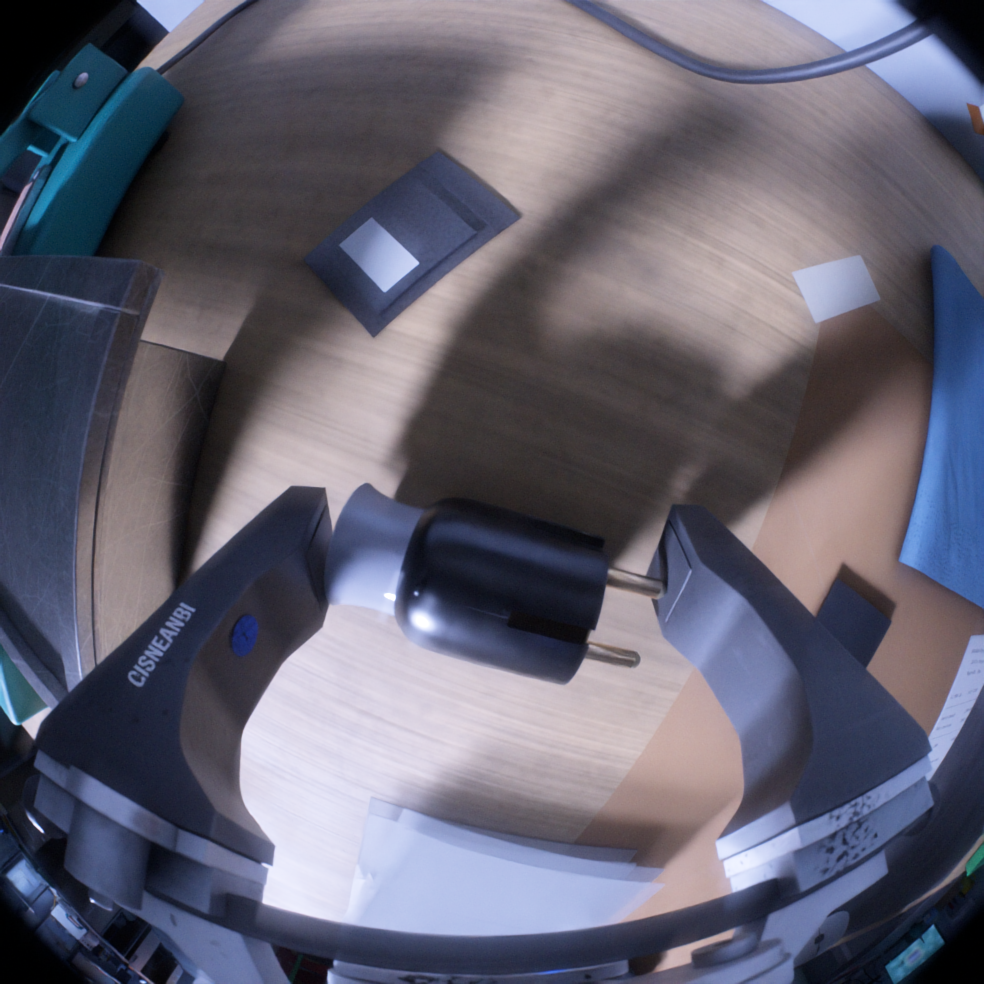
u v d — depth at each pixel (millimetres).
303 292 119
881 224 104
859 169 101
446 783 133
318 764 135
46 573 75
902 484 115
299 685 132
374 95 110
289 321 120
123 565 98
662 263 113
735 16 92
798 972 716
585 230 113
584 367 118
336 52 107
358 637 129
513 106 109
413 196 112
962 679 119
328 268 117
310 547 89
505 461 121
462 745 131
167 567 122
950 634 118
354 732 132
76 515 65
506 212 113
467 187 112
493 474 122
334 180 115
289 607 85
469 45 106
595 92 107
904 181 98
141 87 72
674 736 127
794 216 108
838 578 116
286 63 108
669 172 109
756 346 114
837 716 56
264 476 125
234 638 70
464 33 105
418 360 120
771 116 102
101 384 63
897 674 121
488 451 121
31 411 70
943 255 91
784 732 63
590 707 127
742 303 113
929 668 120
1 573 78
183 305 121
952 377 98
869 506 116
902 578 118
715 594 86
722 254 112
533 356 118
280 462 124
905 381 111
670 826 132
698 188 109
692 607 93
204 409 119
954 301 92
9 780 726
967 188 89
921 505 108
